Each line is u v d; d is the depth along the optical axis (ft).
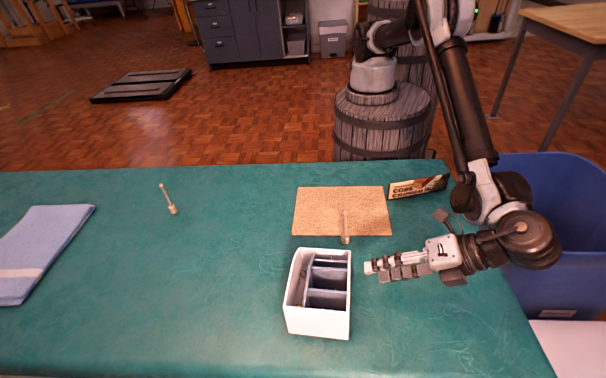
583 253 2.266
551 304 2.765
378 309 2.064
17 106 11.596
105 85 12.655
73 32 22.995
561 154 3.234
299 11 12.627
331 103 9.406
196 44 16.618
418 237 2.515
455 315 1.991
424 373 1.752
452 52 1.896
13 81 14.281
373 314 2.040
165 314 2.169
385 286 2.194
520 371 1.718
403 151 3.612
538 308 2.824
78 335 2.105
